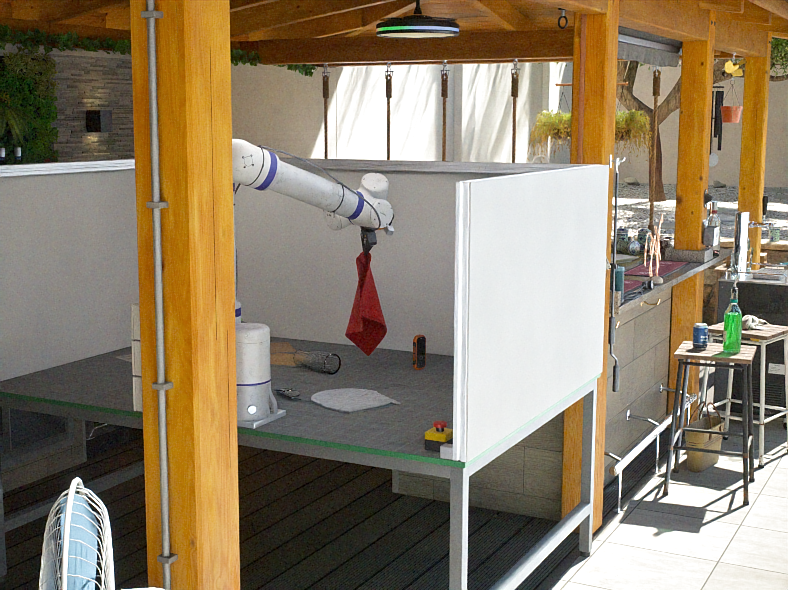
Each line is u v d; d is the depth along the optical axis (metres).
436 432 3.303
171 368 2.200
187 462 2.213
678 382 5.077
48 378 4.207
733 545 4.540
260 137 8.238
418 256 4.630
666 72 14.107
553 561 4.377
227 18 2.180
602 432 4.654
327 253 4.827
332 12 7.489
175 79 2.103
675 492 5.179
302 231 4.869
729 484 5.294
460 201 3.098
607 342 4.623
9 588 4.112
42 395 3.951
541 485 4.817
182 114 2.106
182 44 2.085
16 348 4.218
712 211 6.303
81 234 4.482
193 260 2.146
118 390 4.025
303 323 4.930
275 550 4.478
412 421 3.625
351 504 5.010
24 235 4.213
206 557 2.249
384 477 5.390
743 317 5.691
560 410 3.963
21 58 6.147
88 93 6.602
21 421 5.208
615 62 4.438
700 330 5.116
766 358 6.170
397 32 6.596
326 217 4.001
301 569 4.290
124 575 4.233
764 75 7.419
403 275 4.673
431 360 4.532
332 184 3.754
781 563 4.358
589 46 4.367
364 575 4.236
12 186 4.143
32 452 5.281
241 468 5.521
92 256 4.548
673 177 14.241
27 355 4.271
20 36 6.092
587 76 4.386
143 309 2.213
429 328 4.651
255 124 8.170
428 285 4.627
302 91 8.695
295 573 4.252
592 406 4.320
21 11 6.604
